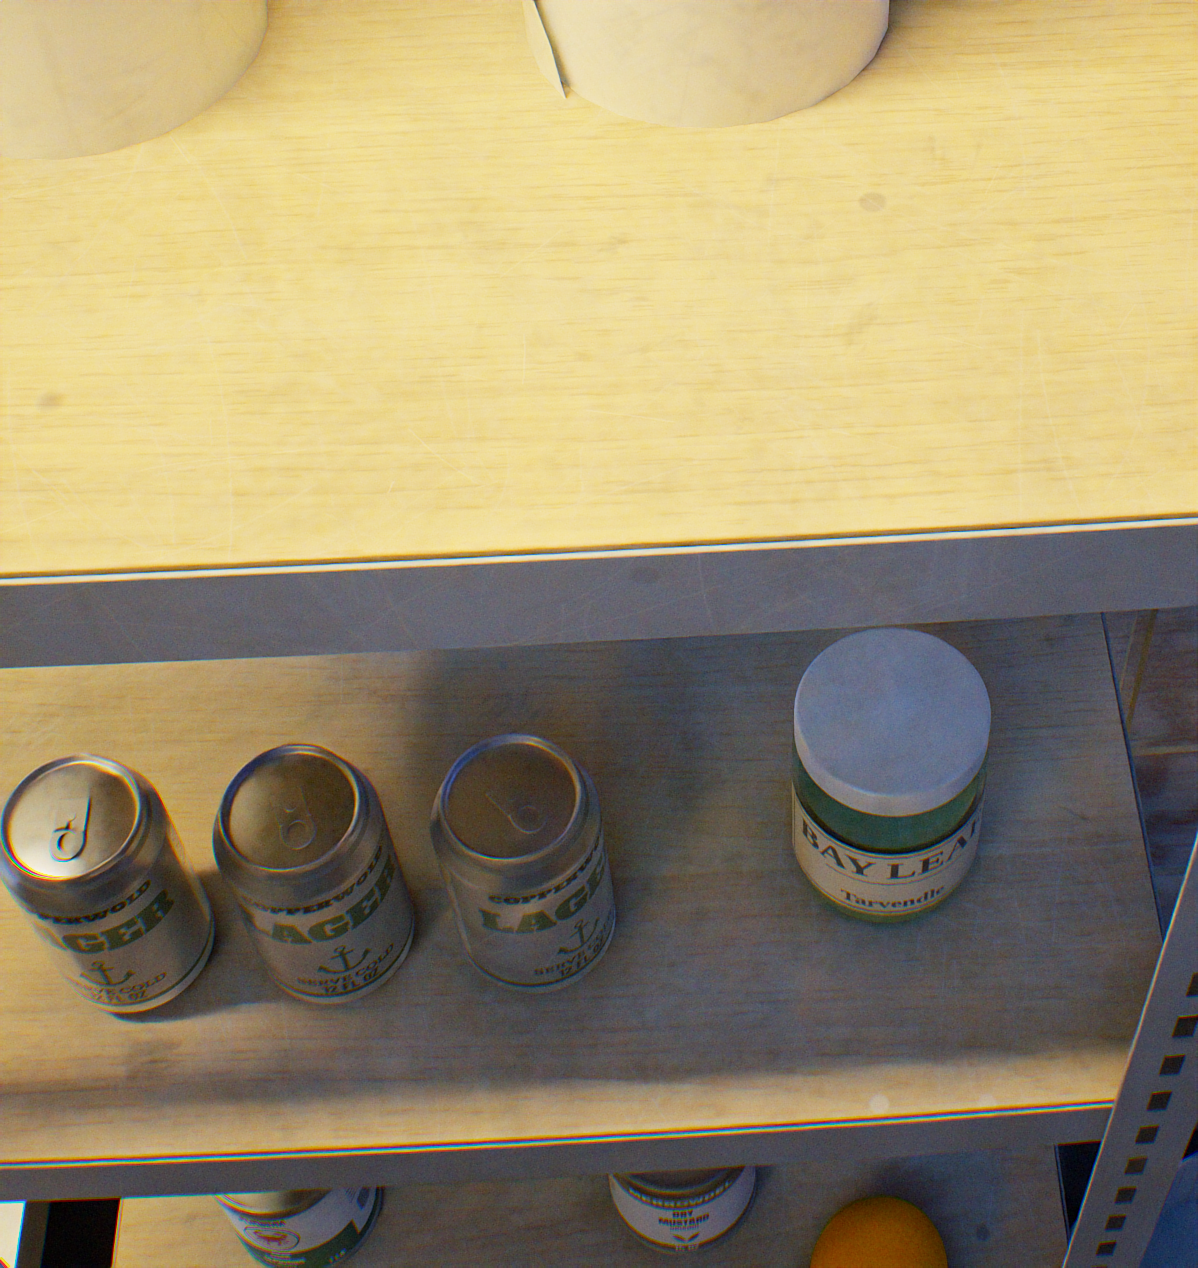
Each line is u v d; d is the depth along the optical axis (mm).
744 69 625
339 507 542
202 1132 830
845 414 564
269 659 985
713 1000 871
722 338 582
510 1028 862
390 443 556
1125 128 640
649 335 583
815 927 894
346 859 793
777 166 629
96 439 557
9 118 619
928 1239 1129
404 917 858
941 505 543
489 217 614
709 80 626
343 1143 827
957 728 826
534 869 790
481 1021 864
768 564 542
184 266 600
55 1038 856
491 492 546
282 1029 860
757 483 548
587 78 642
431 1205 1202
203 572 530
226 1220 1194
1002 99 649
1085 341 581
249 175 626
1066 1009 868
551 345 580
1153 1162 887
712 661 986
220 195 620
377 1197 1195
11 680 975
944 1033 861
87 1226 1870
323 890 790
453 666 983
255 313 588
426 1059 852
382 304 591
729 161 630
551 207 617
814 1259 1134
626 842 921
